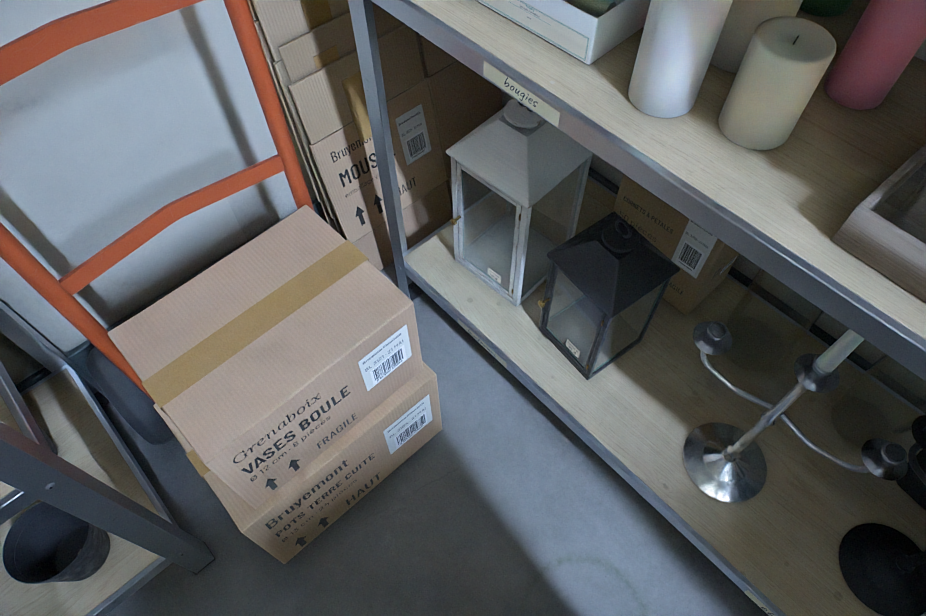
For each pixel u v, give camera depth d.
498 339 1.213
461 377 1.312
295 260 0.906
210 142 1.132
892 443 0.782
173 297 0.874
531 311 1.247
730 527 1.019
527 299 1.262
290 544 1.067
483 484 1.191
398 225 1.192
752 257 0.567
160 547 0.961
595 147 0.641
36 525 0.966
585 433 1.109
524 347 1.203
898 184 0.550
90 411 1.140
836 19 0.721
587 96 0.653
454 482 1.193
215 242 1.294
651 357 1.189
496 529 1.146
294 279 0.888
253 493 0.880
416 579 1.101
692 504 1.040
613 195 1.412
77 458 1.093
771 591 0.967
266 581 1.102
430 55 1.240
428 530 1.146
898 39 0.570
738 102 0.585
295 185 0.931
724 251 1.082
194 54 1.007
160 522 0.949
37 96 0.886
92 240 1.093
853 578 0.969
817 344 1.200
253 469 0.837
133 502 0.890
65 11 0.844
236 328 0.845
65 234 1.050
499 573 1.105
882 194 0.517
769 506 1.037
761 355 1.189
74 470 0.750
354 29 0.870
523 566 1.111
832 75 0.639
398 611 1.074
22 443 0.656
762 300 1.257
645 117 0.635
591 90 0.658
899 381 1.155
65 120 0.934
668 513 1.035
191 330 0.844
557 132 1.009
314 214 0.953
